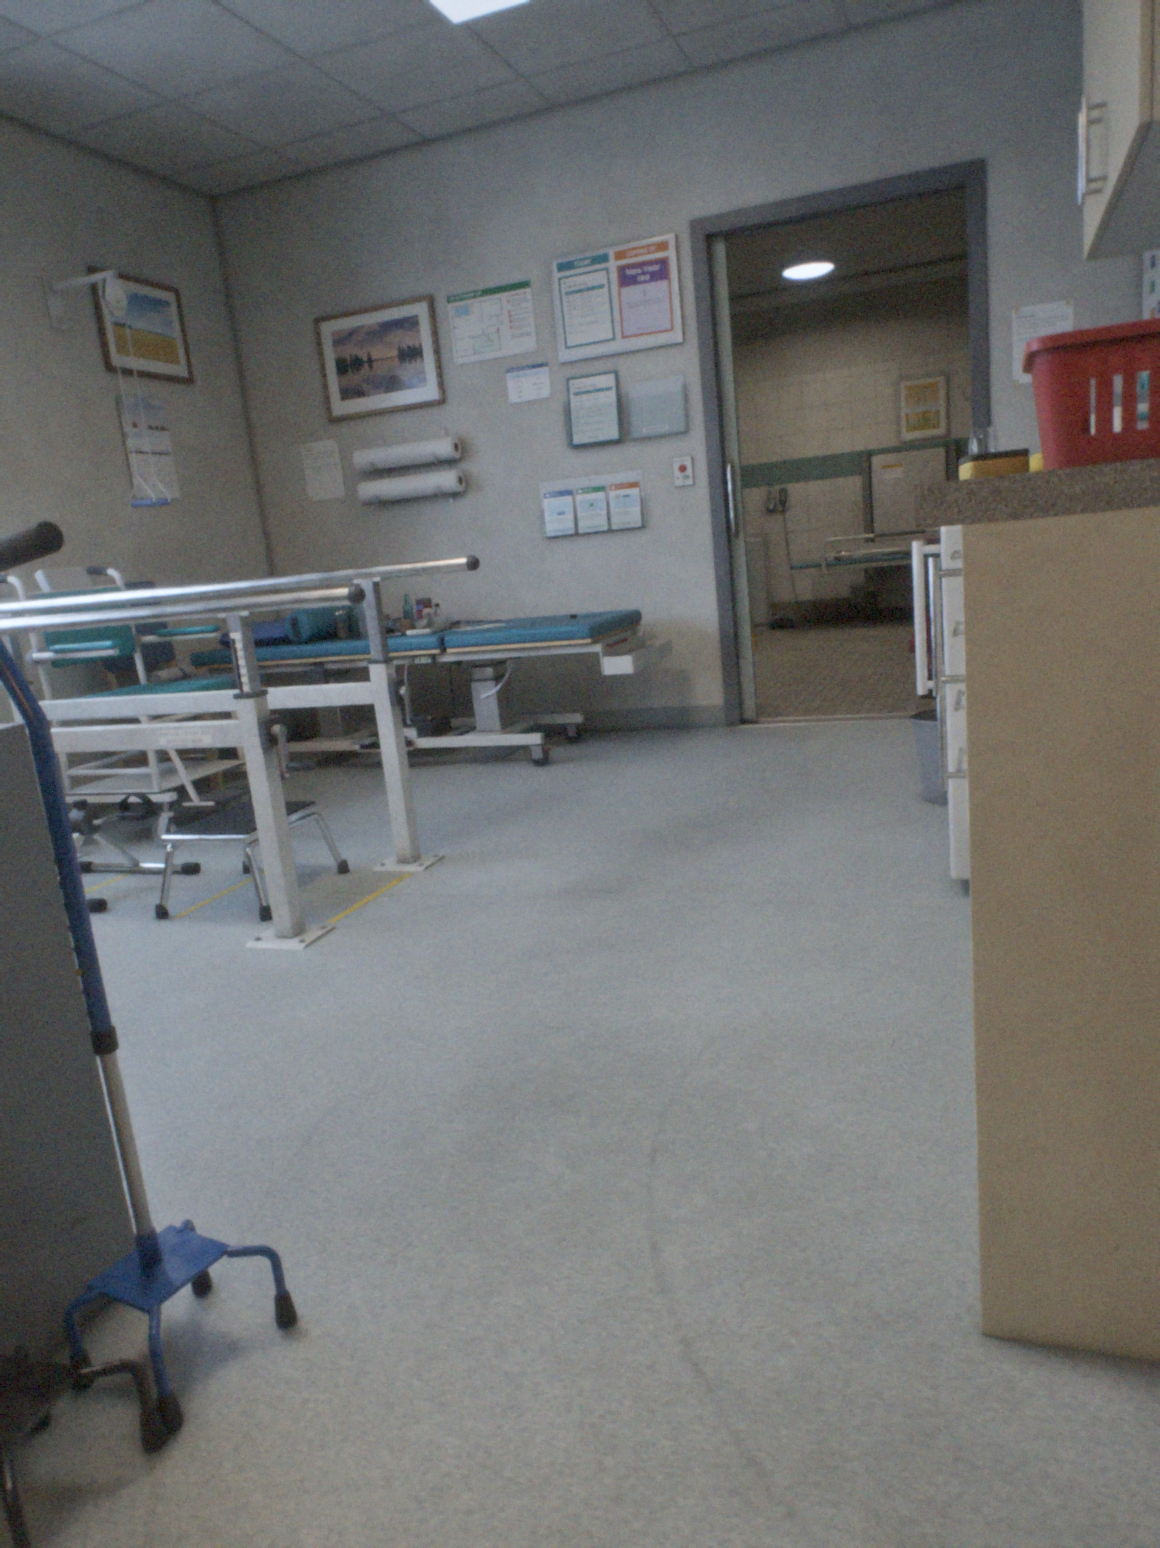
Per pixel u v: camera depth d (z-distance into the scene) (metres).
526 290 4.772
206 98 4.130
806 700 5.413
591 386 4.761
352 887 3.030
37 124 4.204
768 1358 1.159
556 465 4.916
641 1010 2.047
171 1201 1.572
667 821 3.386
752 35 4.075
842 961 2.178
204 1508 1.044
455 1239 1.417
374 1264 1.383
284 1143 1.700
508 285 4.794
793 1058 1.803
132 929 2.857
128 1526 1.033
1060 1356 1.121
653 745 4.651
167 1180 1.629
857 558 8.546
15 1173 1.235
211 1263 1.243
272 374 5.308
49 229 4.289
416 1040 2.018
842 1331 1.187
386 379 5.095
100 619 2.618
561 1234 1.404
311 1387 1.185
